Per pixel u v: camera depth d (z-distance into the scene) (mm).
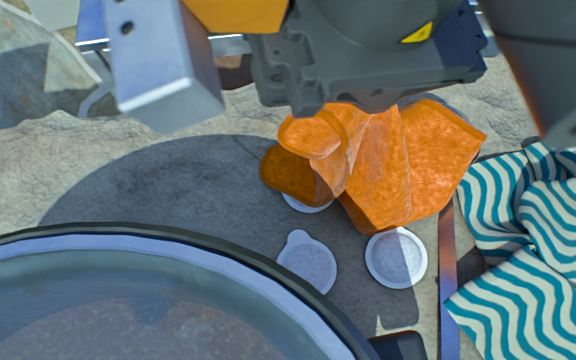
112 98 1514
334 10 160
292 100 165
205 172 426
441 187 390
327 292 387
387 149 308
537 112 87
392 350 243
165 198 419
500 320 357
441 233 396
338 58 162
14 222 416
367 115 284
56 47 1592
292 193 404
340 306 383
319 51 162
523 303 347
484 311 351
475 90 445
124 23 131
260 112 445
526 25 81
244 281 210
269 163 422
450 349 349
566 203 355
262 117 443
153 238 223
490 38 1543
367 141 335
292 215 410
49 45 1597
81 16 476
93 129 445
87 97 1521
